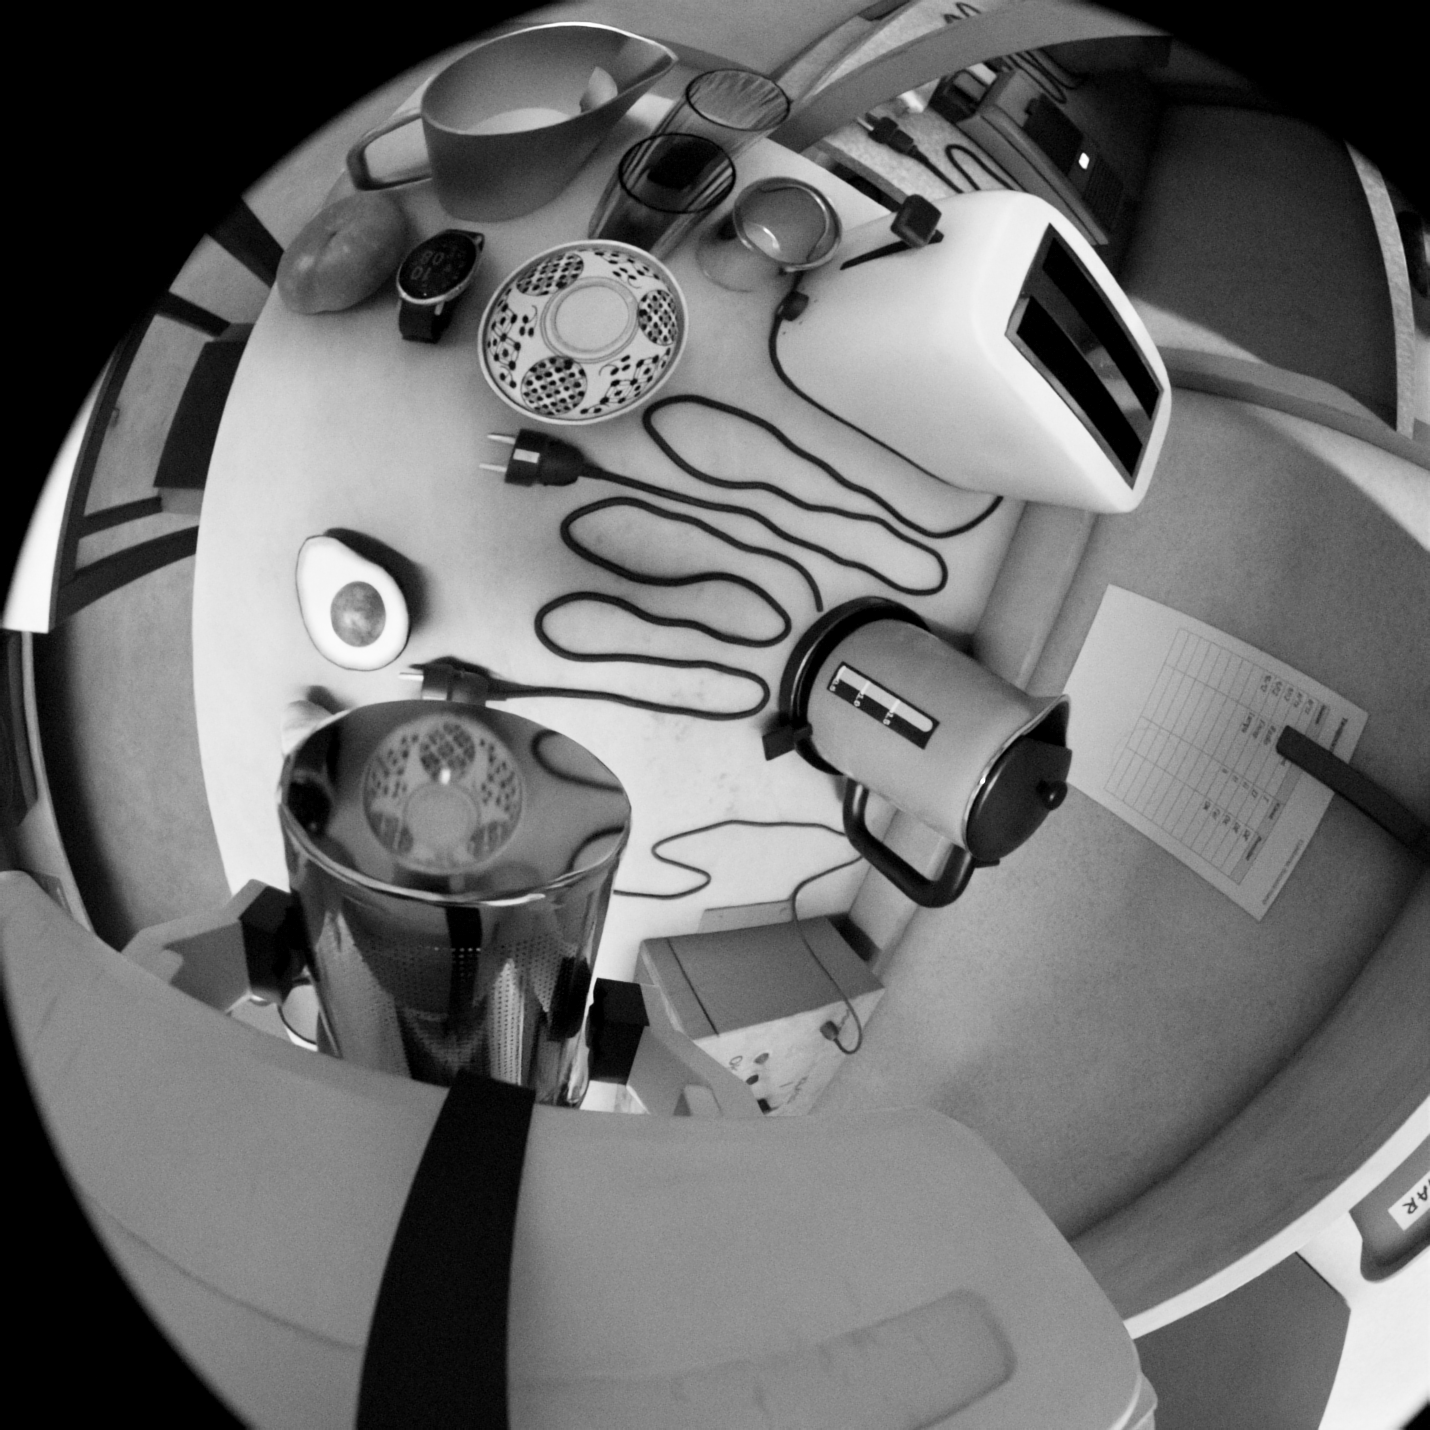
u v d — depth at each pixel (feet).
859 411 0.998
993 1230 0.196
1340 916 0.933
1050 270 0.591
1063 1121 1.582
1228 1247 0.504
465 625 0.931
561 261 0.455
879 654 1.335
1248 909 1.165
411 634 0.860
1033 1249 0.185
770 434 1.072
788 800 1.787
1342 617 0.898
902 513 1.404
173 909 2.006
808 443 1.134
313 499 0.560
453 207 0.302
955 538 1.562
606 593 1.090
